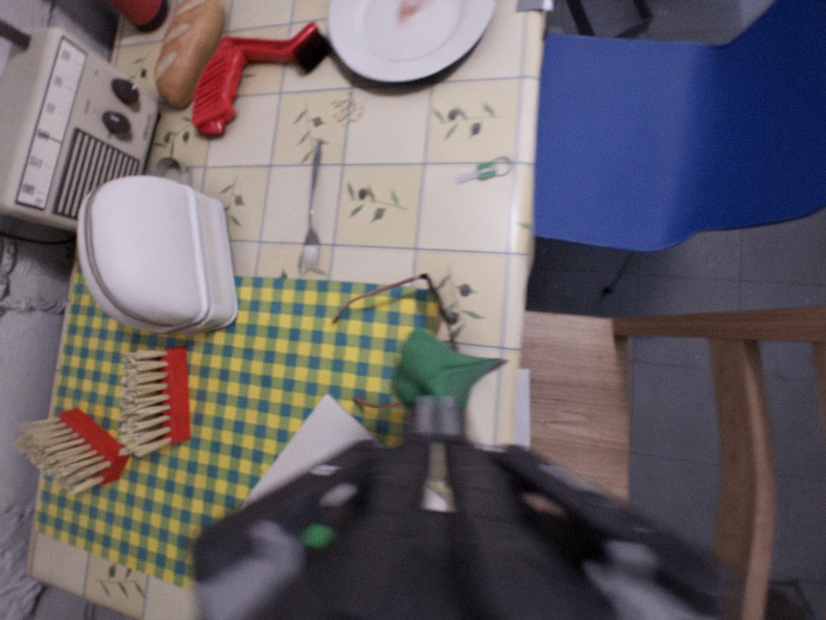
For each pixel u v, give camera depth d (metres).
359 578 0.054
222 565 0.069
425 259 0.390
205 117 0.450
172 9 0.516
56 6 0.485
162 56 0.449
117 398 0.466
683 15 1.040
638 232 0.591
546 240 1.067
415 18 0.416
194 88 0.479
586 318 0.607
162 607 0.422
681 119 0.600
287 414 0.408
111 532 0.447
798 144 0.426
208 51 0.475
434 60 0.393
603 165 0.632
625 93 0.629
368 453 0.104
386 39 0.422
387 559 0.058
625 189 0.617
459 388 0.179
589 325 0.605
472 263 0.378
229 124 0.469
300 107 0.447
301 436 0.396
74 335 0.493
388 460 0.107
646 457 0.952
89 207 0.317
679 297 0.972
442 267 0.385
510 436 0.356
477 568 0.056
